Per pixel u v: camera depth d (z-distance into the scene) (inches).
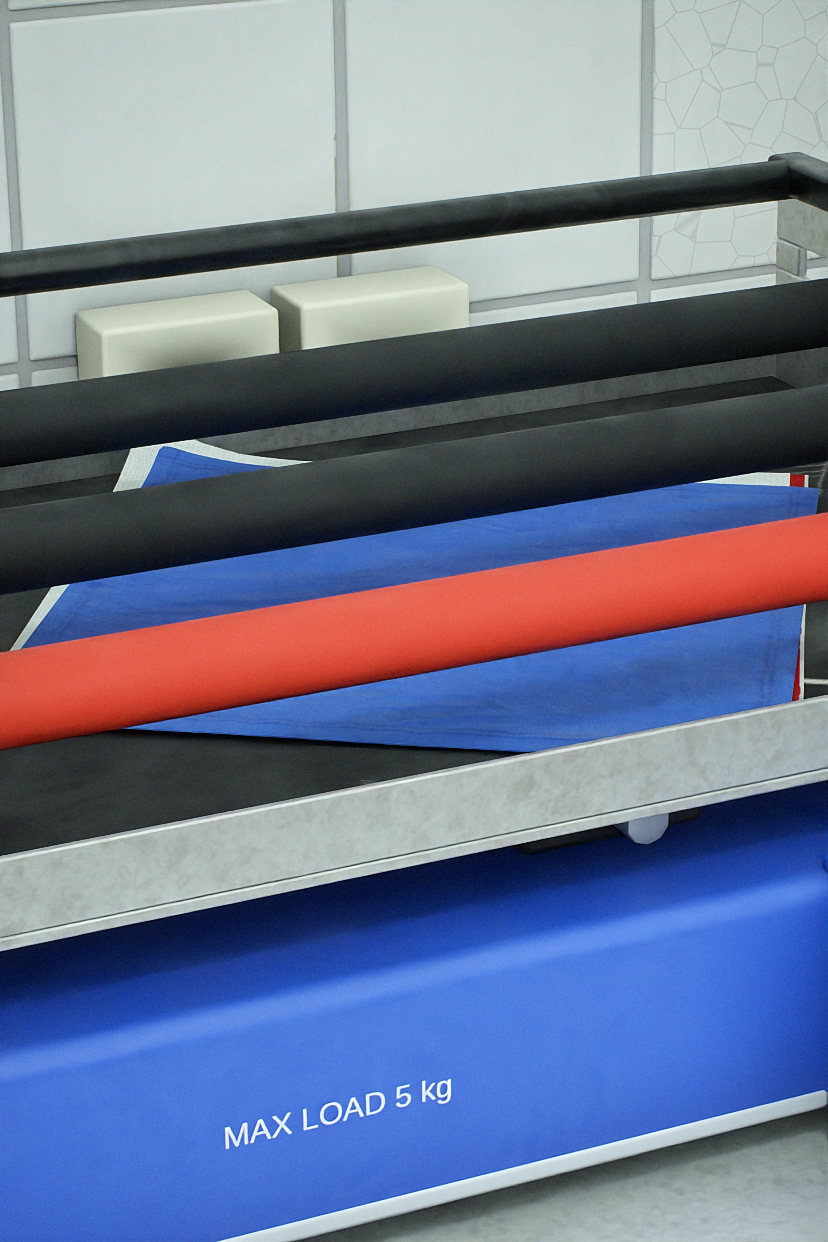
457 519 37.72
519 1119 33.96
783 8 55.88
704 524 41.55
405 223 44.35
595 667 36.88
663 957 34.05
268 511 36.40
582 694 36.10
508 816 33.06
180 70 51.56
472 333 42.25
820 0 56.14
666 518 41.80
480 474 37.42
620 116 55.24
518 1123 33.98
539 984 33.47
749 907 34.37
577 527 41.51
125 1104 31.81
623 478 38.26
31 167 51.05
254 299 52.53
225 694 31.99
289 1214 33.11
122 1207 32.21
